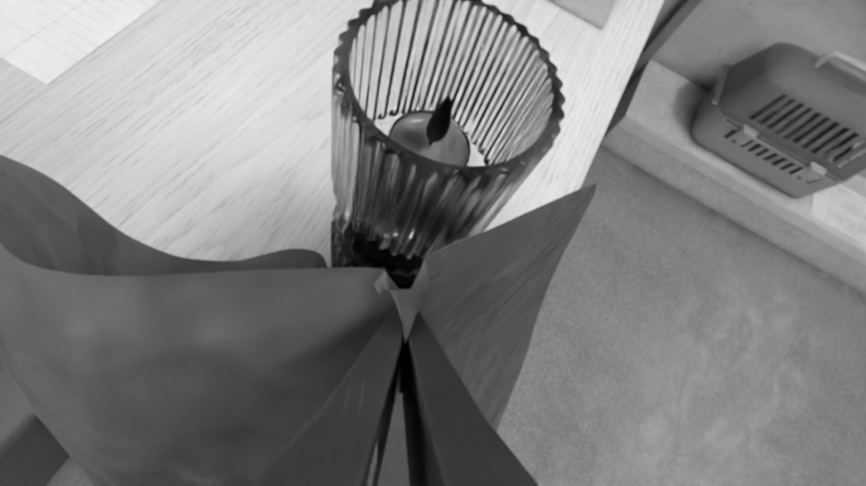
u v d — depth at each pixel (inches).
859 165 42.35
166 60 9.76
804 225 48.89
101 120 8.93
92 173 8.49
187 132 9.21
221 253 8.40
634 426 41.17
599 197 50.56
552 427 39.62
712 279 49.32
